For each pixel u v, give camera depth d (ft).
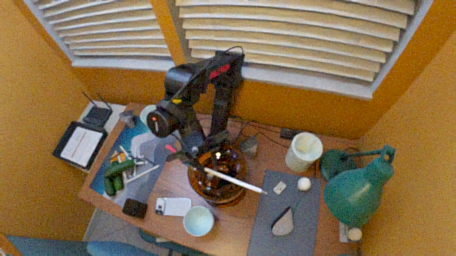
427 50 1.254
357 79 2.066
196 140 1.235
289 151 2.310
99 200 2.547
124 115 2.959
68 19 2.284
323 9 1.456
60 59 3.127
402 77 1.595
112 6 2.027
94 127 3.408
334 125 2.656
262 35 1.941
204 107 3.259
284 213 1.937
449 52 1.079
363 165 2.454
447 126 1.085
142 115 2.934
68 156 3.252
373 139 2.308
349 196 1.214
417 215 1.220
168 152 2.848
